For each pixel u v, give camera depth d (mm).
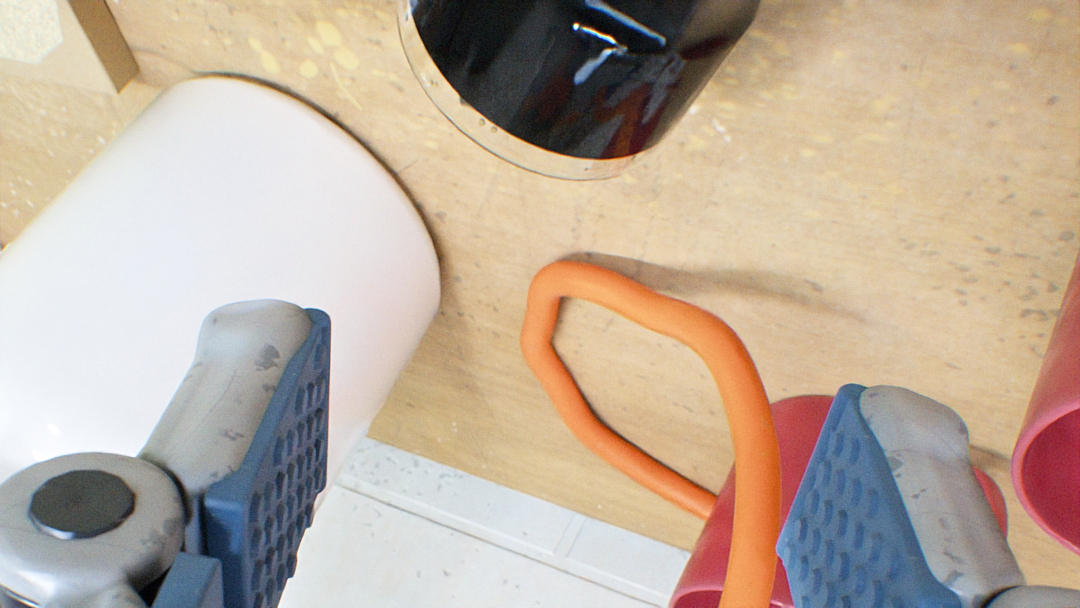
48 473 90
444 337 543
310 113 437
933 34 294
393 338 460
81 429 368
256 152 422
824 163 346
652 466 533
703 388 473
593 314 469
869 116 324
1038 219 325
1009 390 387
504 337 517
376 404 470
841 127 332
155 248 396
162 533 86
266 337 109
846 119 329
